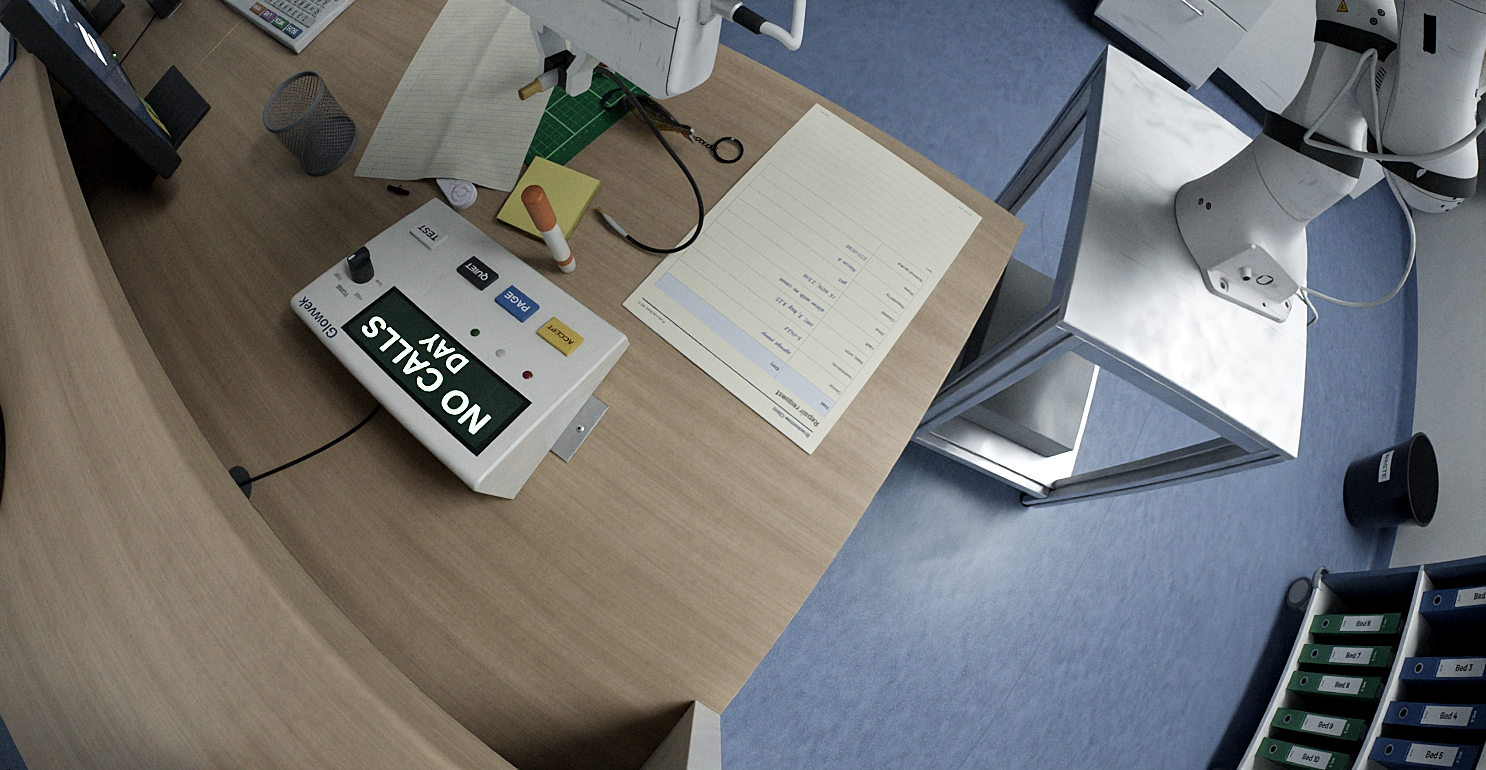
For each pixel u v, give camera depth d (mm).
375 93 629
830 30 1625
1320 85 356
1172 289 571
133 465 156
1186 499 1238
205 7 712
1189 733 1044
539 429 457
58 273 179
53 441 154
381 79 636
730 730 1082
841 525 499
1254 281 552
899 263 571
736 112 622
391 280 484
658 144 607
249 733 131
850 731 1084
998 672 1121
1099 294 565
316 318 440
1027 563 1196
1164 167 623
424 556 478
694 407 527
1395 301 1461
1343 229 1540
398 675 164
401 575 471
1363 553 1167
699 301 554
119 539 146
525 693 446
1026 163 970
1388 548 1093
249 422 504
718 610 475
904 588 1180
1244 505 1230
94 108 360
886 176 600
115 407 162
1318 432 1293
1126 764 1031
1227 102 1668
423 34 659
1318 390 1335
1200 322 561
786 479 510
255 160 601
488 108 616
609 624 469
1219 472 648
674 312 550
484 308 495
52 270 180
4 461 146
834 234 578
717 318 549
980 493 1243
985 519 1226
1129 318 558
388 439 508
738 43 1596
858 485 510
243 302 544
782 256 569
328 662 143
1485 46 151
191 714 130
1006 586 1181
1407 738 523
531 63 637
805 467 514
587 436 515
